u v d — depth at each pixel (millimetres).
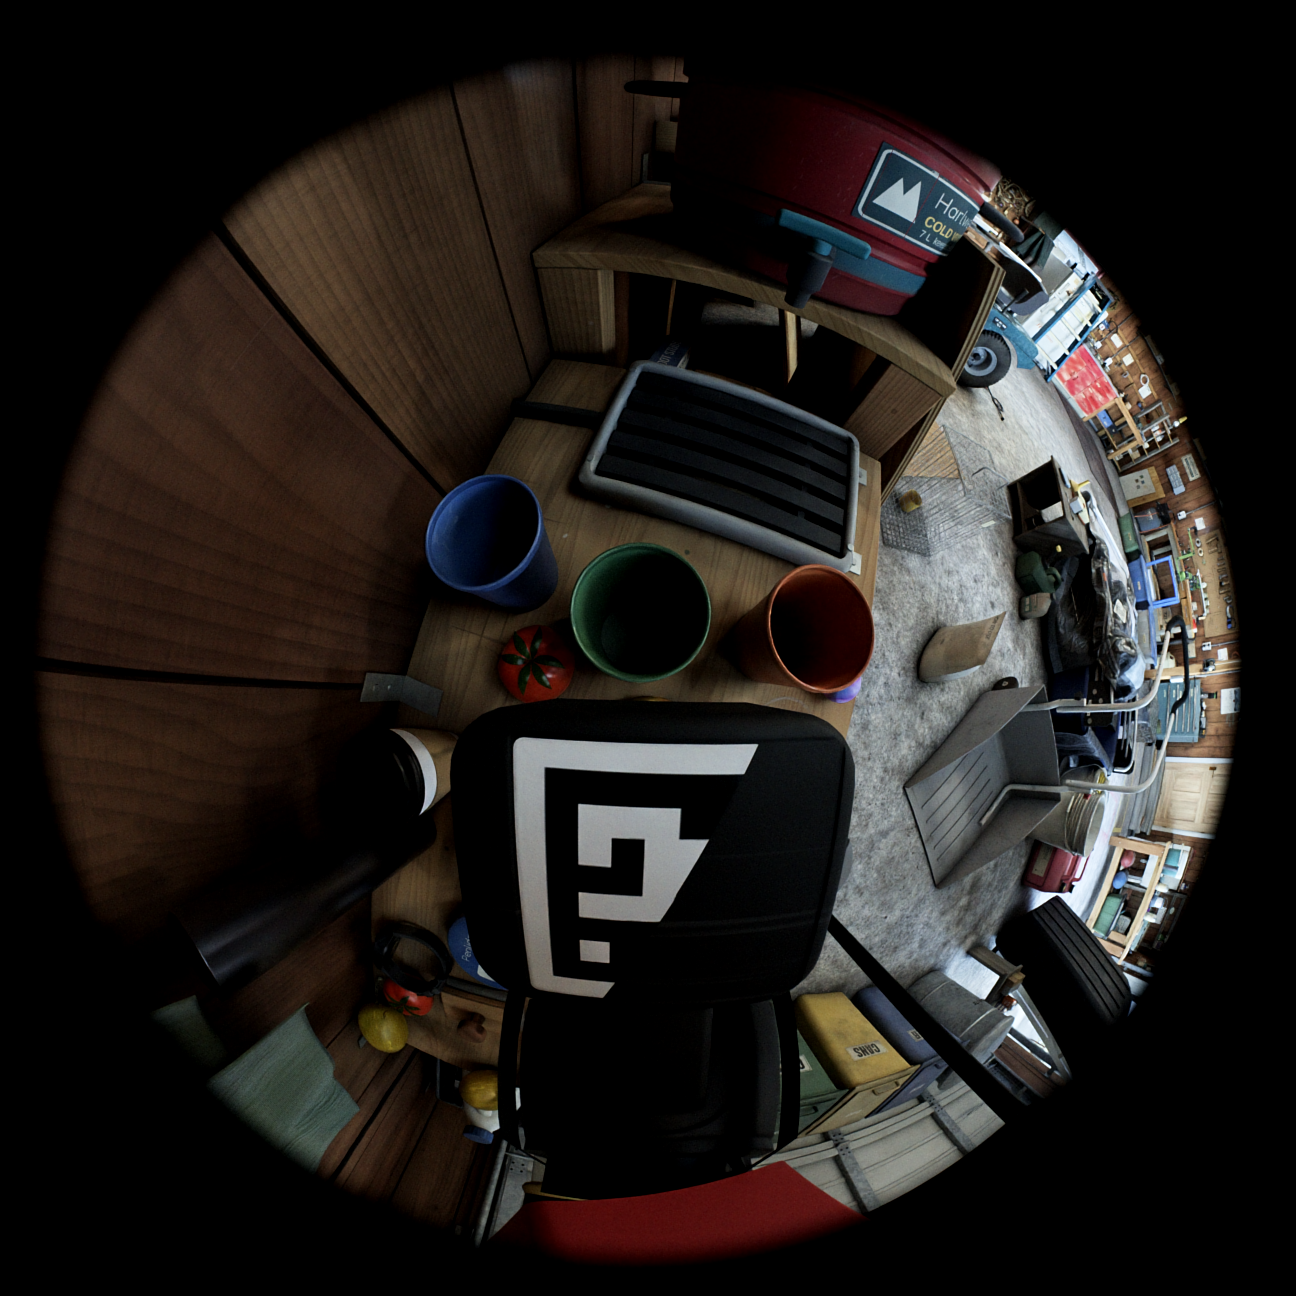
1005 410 1186
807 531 272
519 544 282
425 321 138
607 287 220
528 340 256
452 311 152
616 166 145
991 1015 414
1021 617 1027
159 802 53
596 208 185
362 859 168
